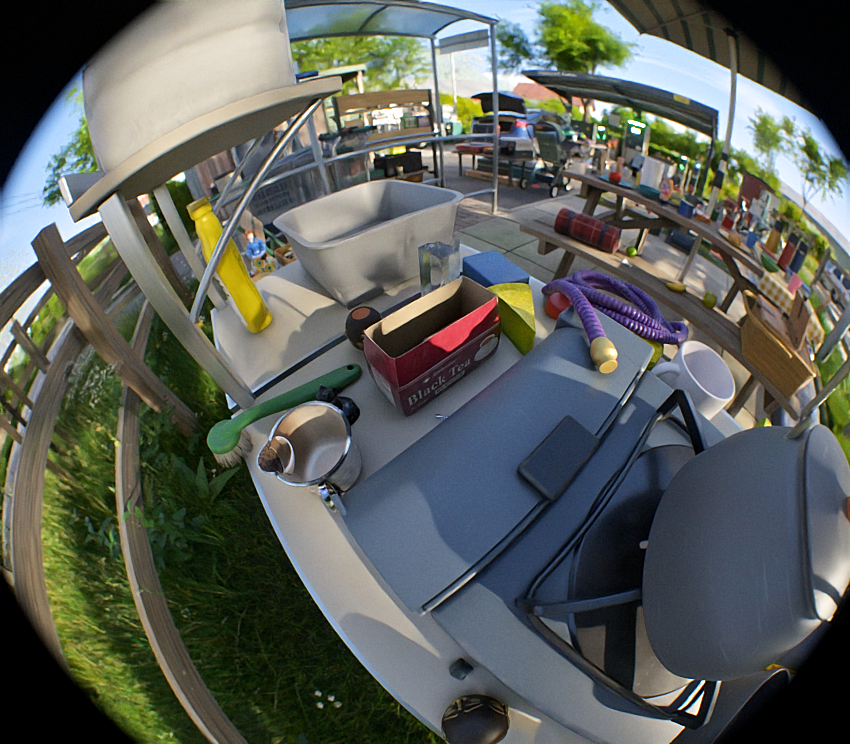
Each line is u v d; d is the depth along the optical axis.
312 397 0.282
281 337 0.375
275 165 1.427
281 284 0.474
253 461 0.257
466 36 1.206
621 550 0.129
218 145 0.198
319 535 0.211
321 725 0.346
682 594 0.059
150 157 0.084
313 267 0.392
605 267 1.123
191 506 0.871
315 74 0.222
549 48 7.723
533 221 1.397
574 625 0.105
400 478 0.153
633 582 0.114
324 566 0.194
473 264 0.392
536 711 0.100
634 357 0.192
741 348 0.728
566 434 0.148
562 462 0.138
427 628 0.160
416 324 0.299
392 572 0.118
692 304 0.905
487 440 0.160
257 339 0.379
